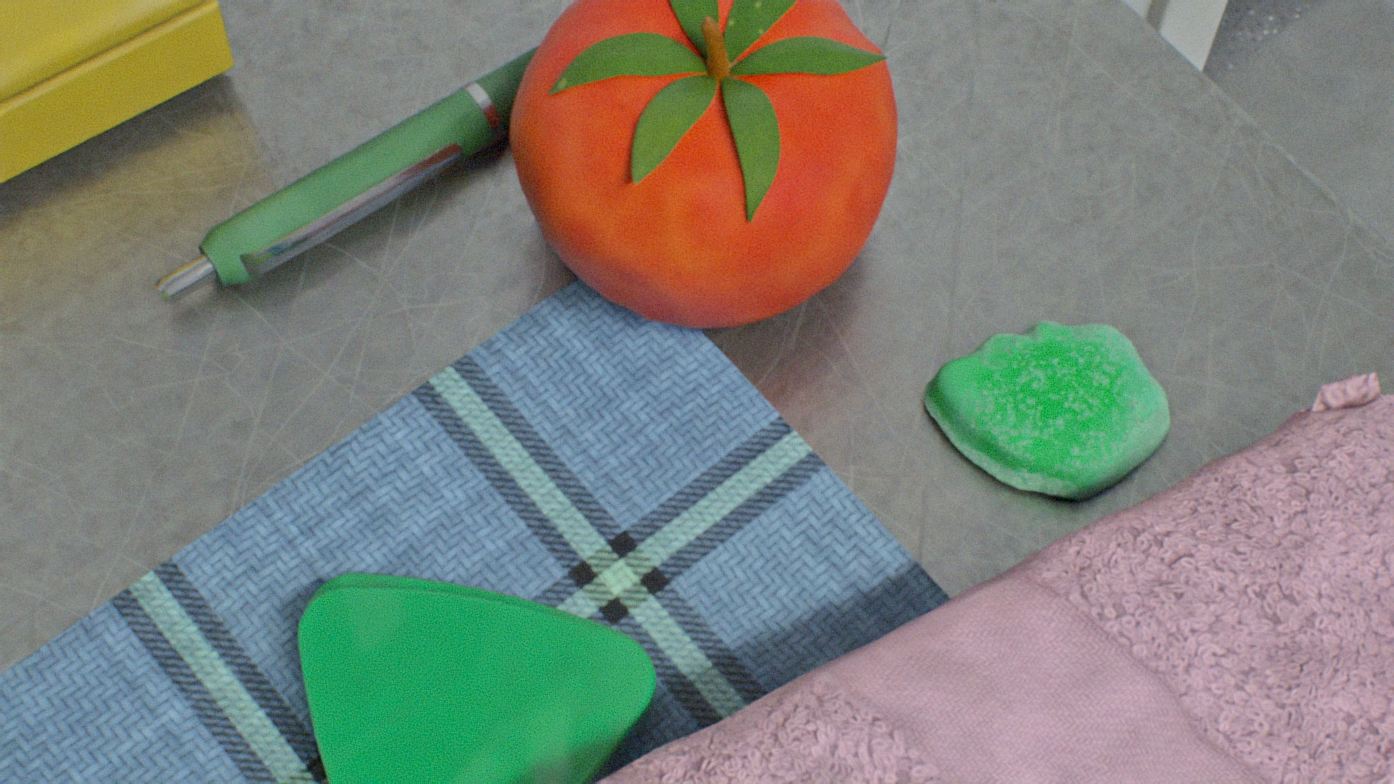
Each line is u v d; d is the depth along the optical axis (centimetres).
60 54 35.8
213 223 37.8
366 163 37.2
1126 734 30.8
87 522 35.4
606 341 36.9
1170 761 30.8
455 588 34.1
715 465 35.9
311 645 33.0
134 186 38.1
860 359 37.0
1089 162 38.8
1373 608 31.8
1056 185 38.5
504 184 38.3
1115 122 39.1
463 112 37.7
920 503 35.9
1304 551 32.0
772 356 37.0
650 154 33.4
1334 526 32.2
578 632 33.1
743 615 34.8
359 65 39.2
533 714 32.6
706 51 34.6
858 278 37.6
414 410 36.2
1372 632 31.6
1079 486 35.7
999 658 30.7
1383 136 133.1
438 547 35.2
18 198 37.9
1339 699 31.3
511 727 32.5
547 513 35.5
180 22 36.8
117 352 36.7
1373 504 32.4
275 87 39.0
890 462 36.2
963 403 35.7
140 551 35.2
